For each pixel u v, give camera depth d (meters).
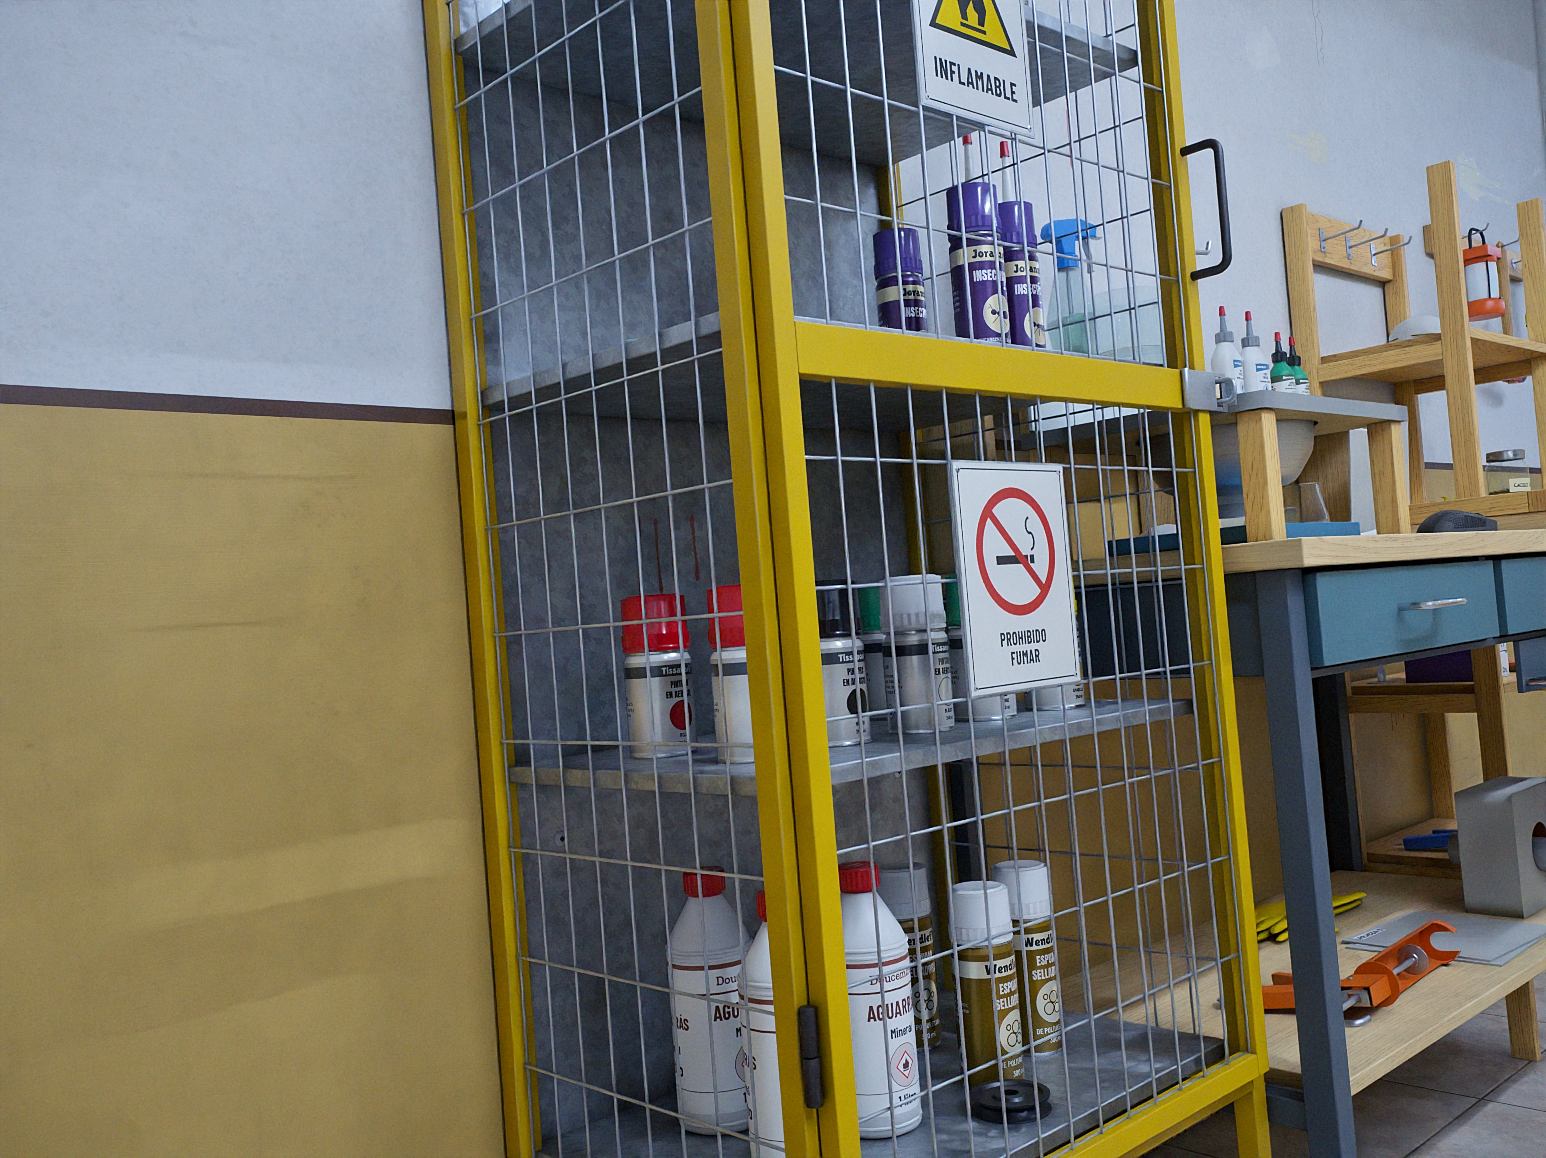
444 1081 1.267
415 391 1.301
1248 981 1.403
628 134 1.486
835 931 1.006
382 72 1.303
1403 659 1.596
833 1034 0.997
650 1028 1.415
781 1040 1.016
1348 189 2.748
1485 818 2.052
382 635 1.258
